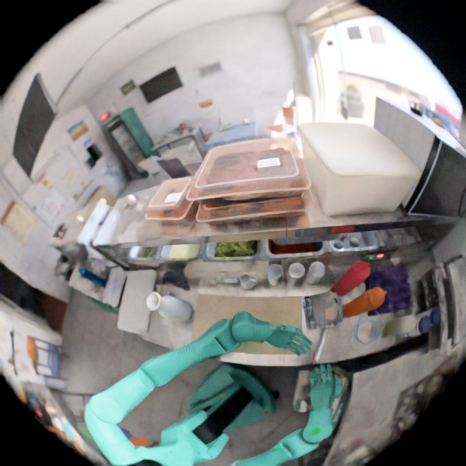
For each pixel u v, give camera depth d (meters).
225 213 0.497
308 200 0.461
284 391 0.873
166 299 0.582
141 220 0.664
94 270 1.121
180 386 1.081
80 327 1.755
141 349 1.394
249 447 0.525
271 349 0.511
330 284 0.595
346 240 0.662
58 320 1.995
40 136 0.539
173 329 0.676
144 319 0.730
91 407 0.115
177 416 0.853
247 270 0.744
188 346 0.437
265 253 0.658
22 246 1.240
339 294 0.545
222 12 0.729
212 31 1.246
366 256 0.529
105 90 2.030
